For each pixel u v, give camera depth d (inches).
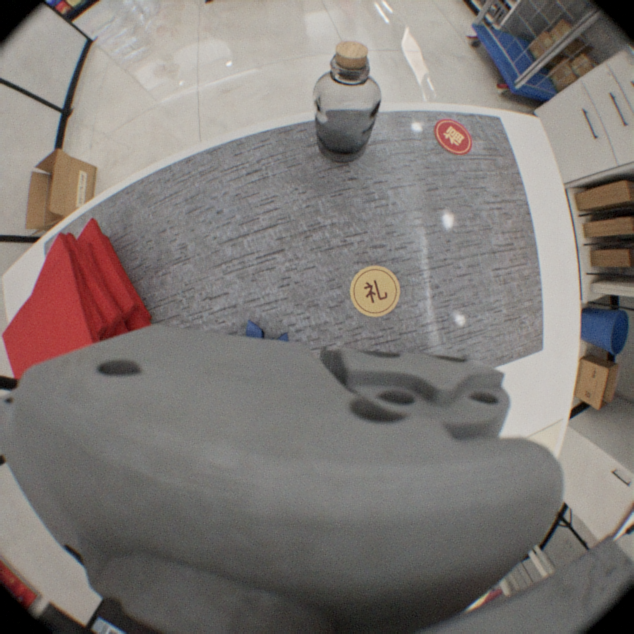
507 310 7.41
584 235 32.85
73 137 37.13
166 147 38.18
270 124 6.86
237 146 6.95
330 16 32.12
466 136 6.57
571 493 32.10
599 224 27.88
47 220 33.31
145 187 7.18
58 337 5.28
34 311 5.22
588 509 24.45
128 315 6.87
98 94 35.20
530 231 6.97
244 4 31.14
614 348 30.84
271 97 36.47
